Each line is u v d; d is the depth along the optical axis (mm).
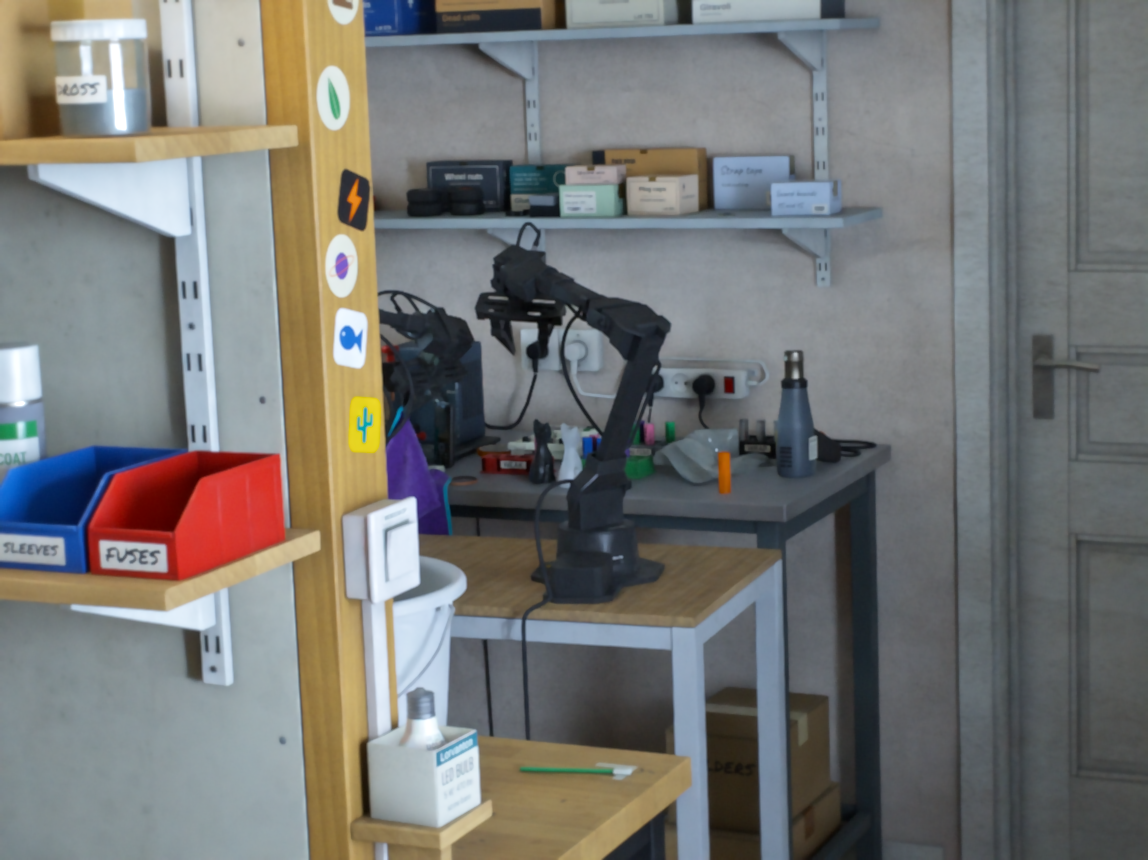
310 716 2109
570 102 4666
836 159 4458
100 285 2128
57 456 2035
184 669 2159
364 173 2094
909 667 4564
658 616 3516
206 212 2068
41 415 2045
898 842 4622
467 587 3745
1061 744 4571
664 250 4634
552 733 4917
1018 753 4590
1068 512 4490
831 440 4301
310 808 2126
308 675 2103
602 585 3614
